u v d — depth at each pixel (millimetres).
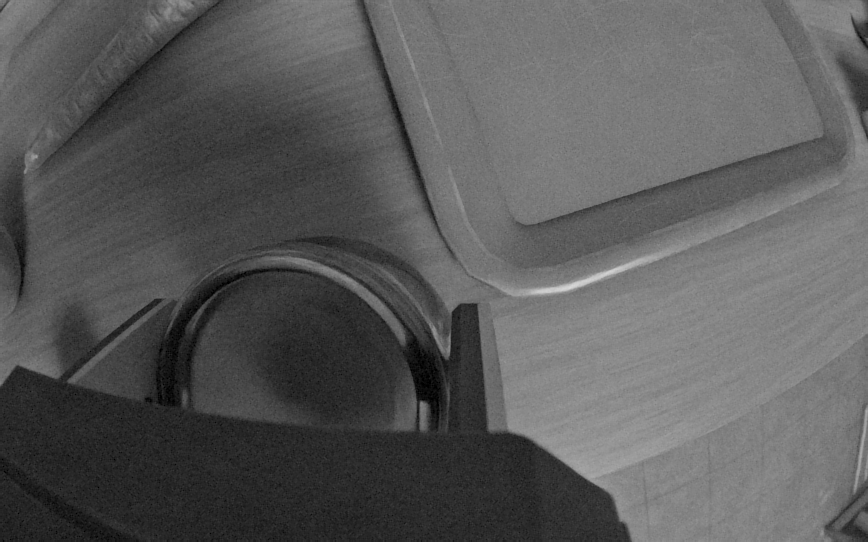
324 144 185
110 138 184
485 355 88
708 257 186
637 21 186
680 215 175
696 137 184
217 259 183
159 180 183
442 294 184
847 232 189
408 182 185
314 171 185
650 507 1011
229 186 184
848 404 1032
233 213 184
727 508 1013
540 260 173
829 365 1035
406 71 173
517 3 185
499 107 183
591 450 182
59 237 181
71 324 180
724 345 185
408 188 185
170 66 186
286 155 185
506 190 182
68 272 181
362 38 187
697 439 1020
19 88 184
